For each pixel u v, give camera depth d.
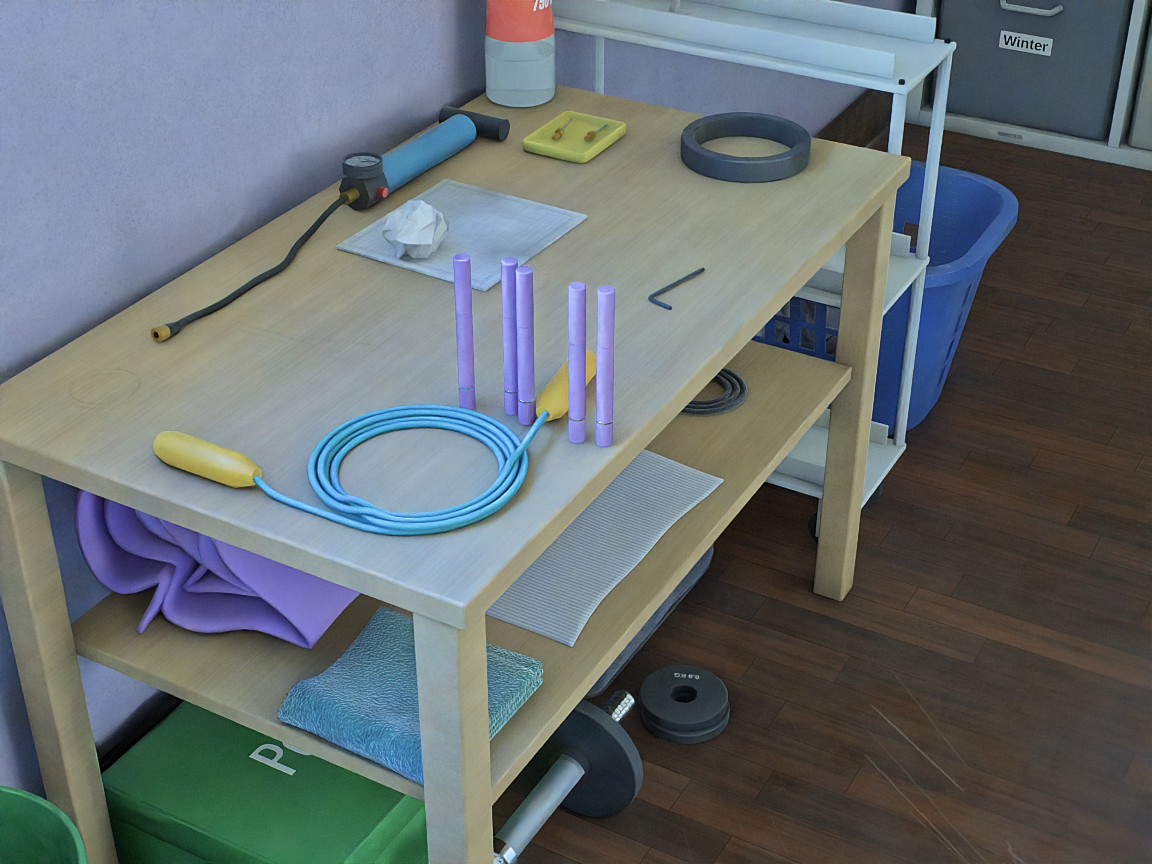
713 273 1.436
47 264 1.323
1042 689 1.774
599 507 1.528
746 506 2.055
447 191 1.569
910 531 2.011
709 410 1.659
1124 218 2.735
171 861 1.491
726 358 1.344
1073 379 2.308
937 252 2.268
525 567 1.119
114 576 1.391
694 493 1.545
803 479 1.949
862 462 1.817
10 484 1.258
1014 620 1.870
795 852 1.582
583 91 1.789
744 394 1.684
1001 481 2.100
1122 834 1.600
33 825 1.291
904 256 1.881
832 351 2.181
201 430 1.228
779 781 1.660
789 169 1.596
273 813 1.454
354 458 1.197
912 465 2.130
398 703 1.279
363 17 1.600
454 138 1.628
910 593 1.911
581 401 1.194
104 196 1.359
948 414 2.232
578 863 1.570
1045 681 1.784
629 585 1.433
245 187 1.513
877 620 1.870
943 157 2.943
